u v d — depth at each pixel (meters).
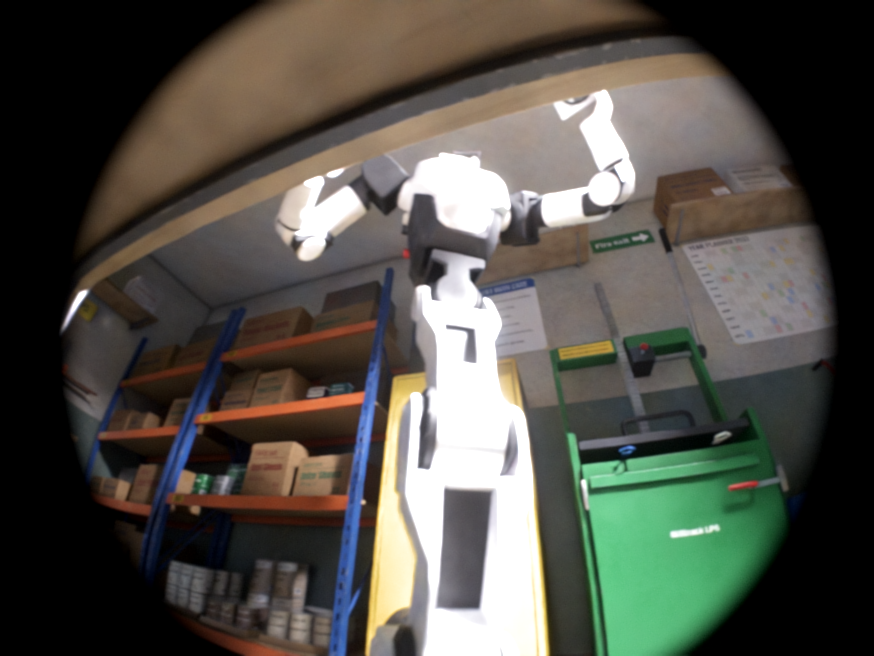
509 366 1.492
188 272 3.074
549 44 0.292
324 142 0.339
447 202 0.829
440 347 0.585
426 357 0.686
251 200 0.435
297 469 1.642
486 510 0.481
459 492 0.477
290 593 1.467
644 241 2.214
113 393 2.390
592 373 1.820
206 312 3.438
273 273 3.110
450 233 0.807
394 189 0.902
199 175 0.400
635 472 1.021
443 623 0.406
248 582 1.713
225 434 2.145
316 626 1.132
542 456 1.659
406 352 2.310
